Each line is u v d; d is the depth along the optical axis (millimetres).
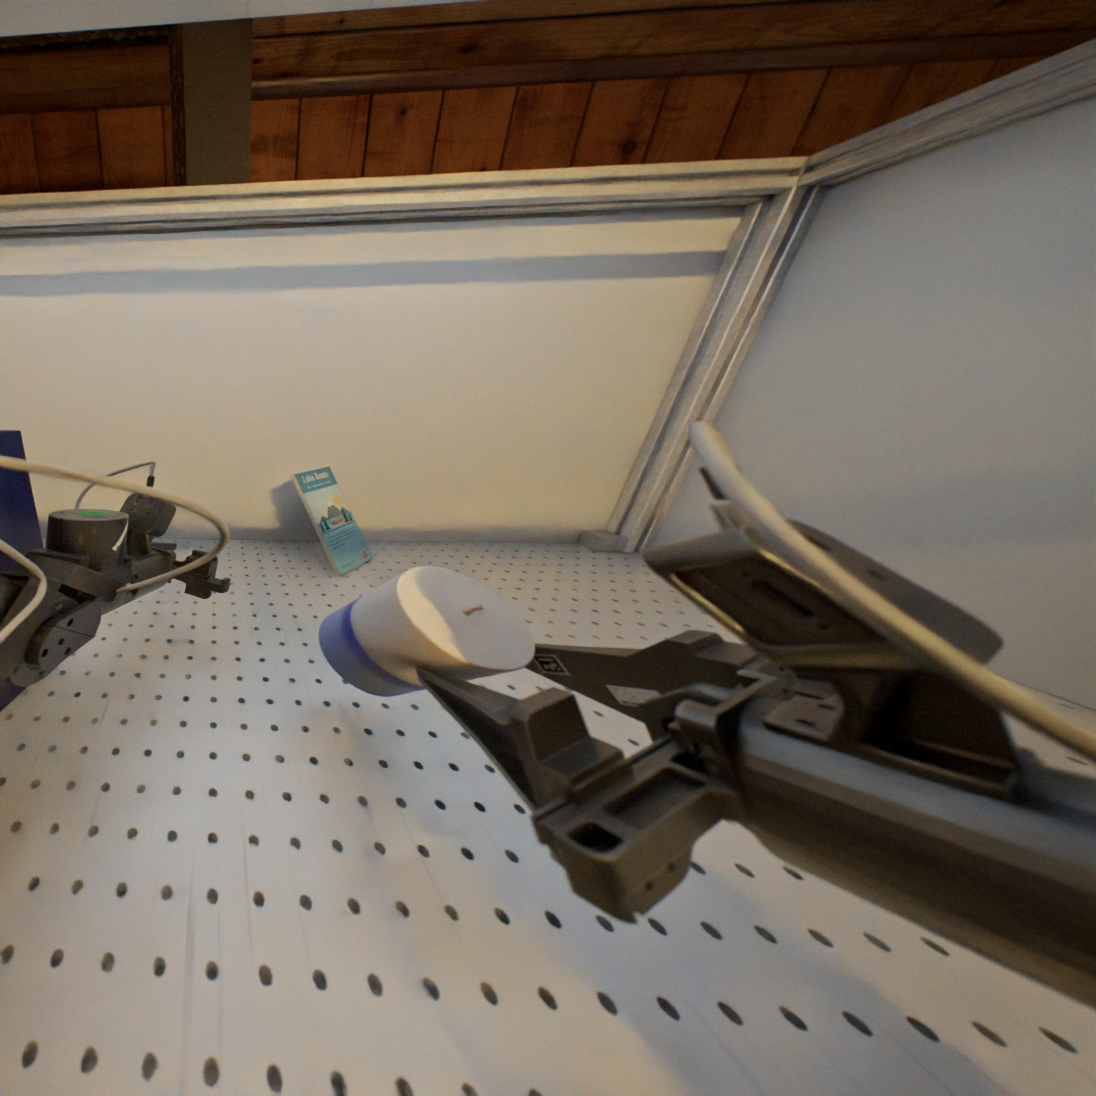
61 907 184
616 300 499
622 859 86
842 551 102
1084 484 293
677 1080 136
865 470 392
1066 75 283
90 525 251
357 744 269
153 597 474
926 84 823
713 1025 148
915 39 779
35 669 196
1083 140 293
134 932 175
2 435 273
